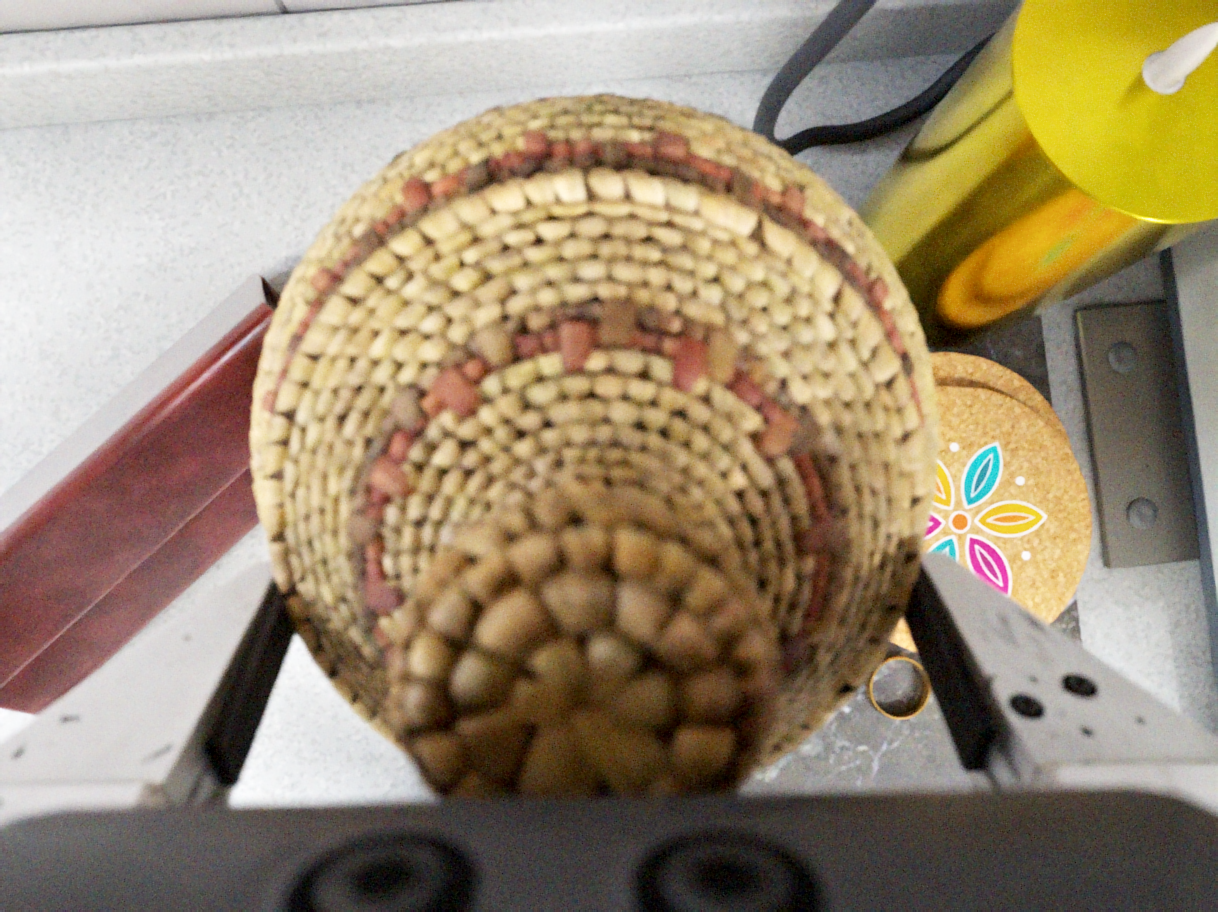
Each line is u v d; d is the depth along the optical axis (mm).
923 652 112
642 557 57
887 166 336
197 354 263
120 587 290
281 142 324
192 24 284
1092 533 334
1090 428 333
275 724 314
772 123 269
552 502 60
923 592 113
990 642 103
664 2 293
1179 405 334
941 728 324
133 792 82
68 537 261
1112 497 331
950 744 324
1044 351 332
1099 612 333
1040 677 98
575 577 57
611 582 57
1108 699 95
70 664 297
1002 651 102
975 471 302
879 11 300
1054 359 336
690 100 333
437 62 302
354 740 316
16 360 315
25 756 88
